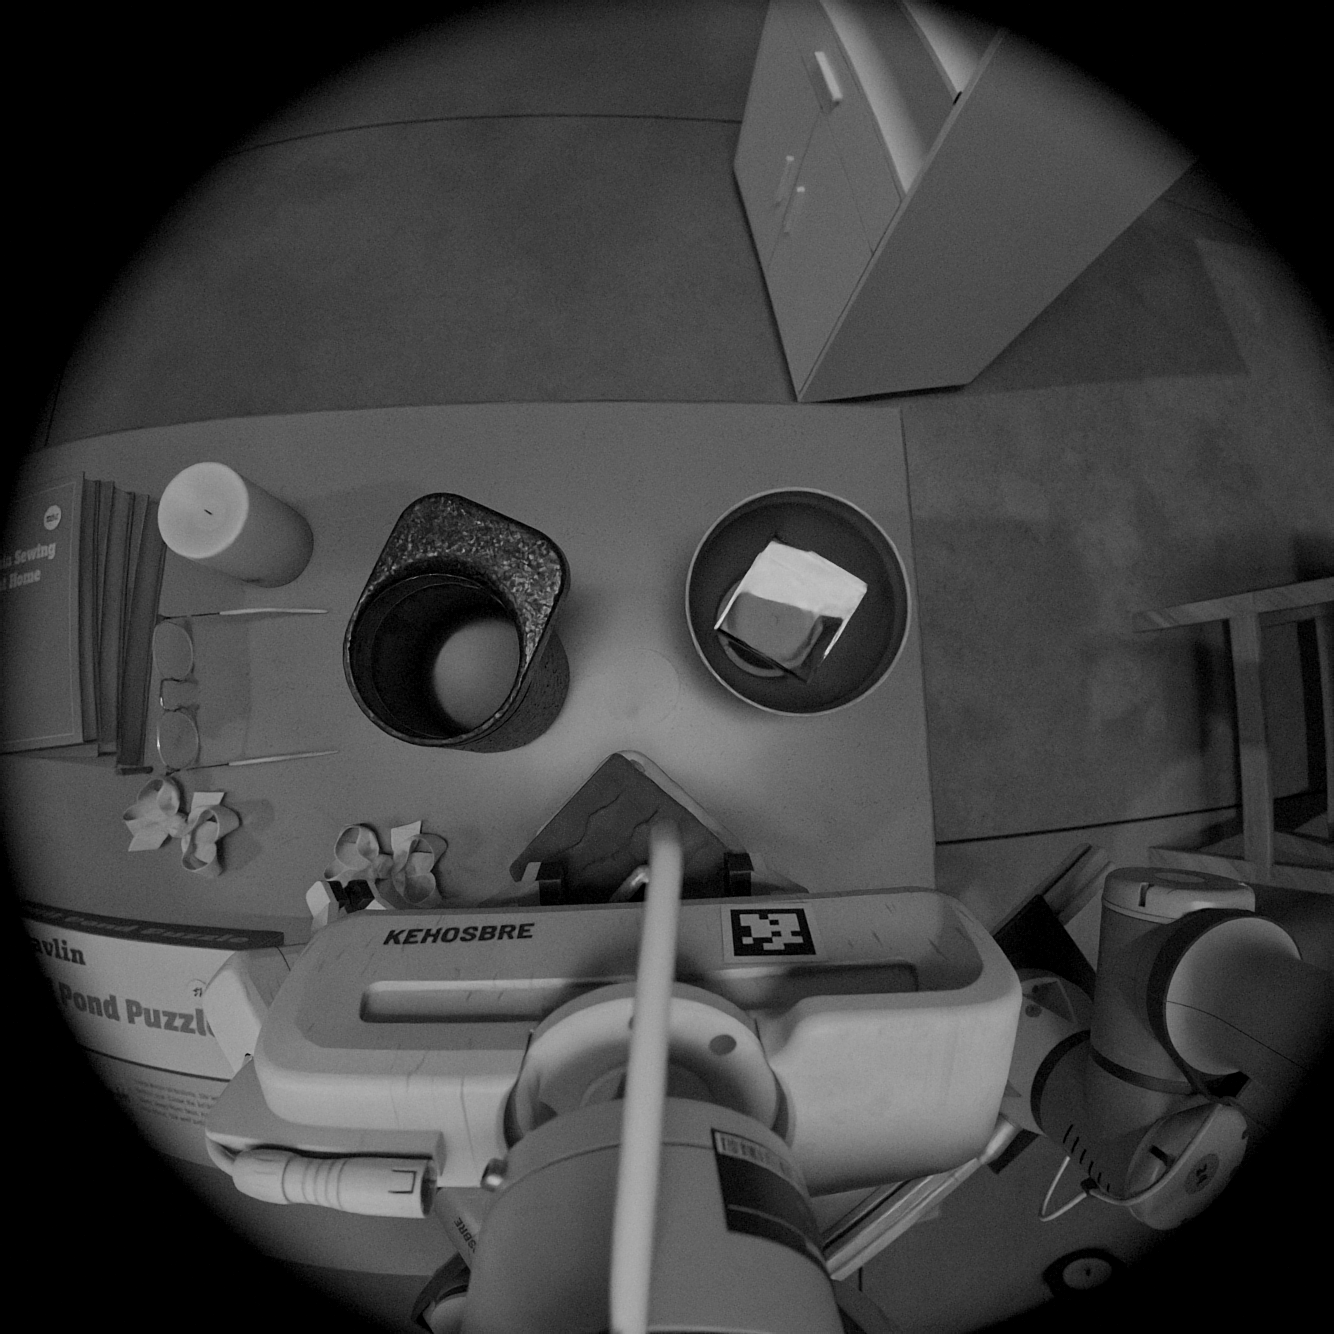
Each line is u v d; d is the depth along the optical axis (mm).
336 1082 123
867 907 191
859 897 197
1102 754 1378
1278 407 1529
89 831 454
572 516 522
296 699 485
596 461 528
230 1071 413
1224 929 299
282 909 472
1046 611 1382
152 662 471
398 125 1270
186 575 479
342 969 159
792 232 1091
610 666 518
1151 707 1403
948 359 1193
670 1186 90
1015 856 1335
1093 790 1369
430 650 489
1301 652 1479
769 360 1338
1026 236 832
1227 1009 269
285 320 1213
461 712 494
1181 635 1427
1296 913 1431
